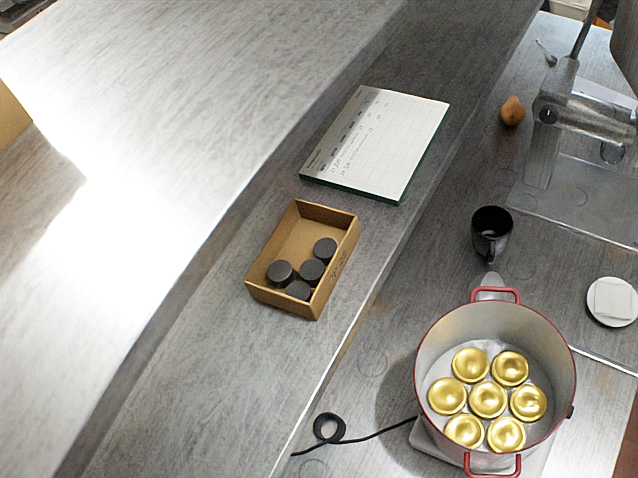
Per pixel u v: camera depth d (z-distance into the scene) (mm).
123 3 457
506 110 1305
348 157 706
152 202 301
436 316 1058
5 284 270
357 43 382
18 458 213
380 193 670
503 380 889
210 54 385
